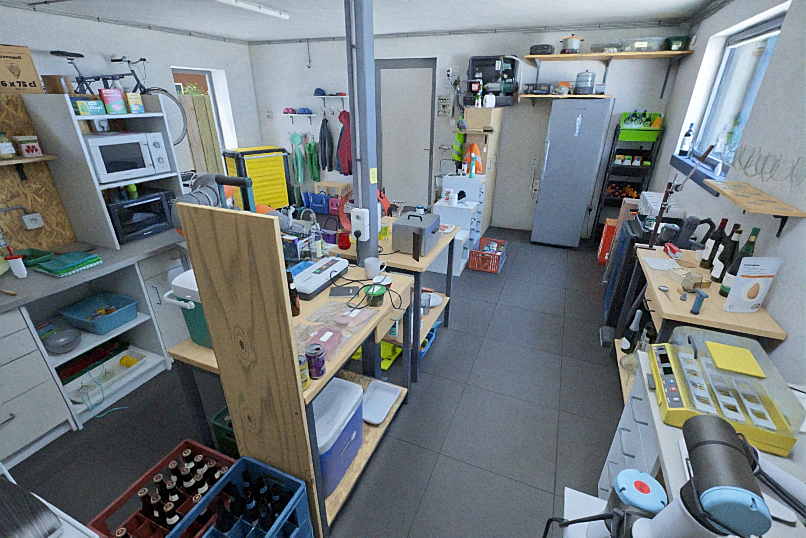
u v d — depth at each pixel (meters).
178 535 1.215
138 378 2.530
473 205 4.259
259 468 1.429
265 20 4.398
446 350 2.931
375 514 1.777
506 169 5.357
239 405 1.369
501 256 4.196
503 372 2.702
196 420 1.599
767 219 1.905
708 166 3.077
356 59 1.735
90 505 1.806
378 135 6.102
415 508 1.805
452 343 3.014
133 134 2.399
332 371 1.368
